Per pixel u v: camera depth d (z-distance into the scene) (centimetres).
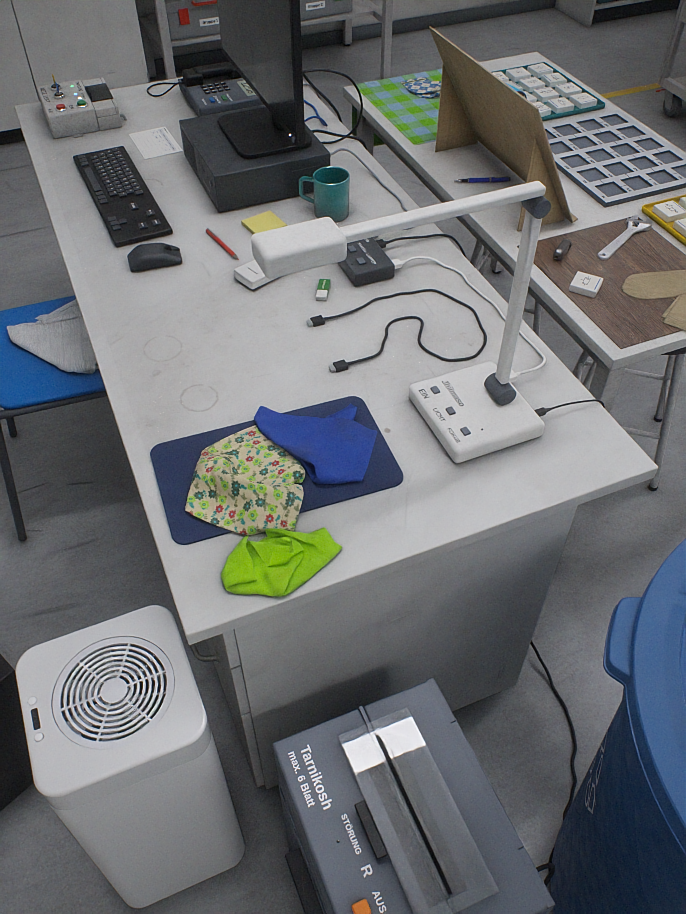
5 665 144.6
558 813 167.4
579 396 142.7
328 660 136.8
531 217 111.3
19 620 198.8
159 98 225.3
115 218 179.1
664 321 156.3
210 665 190.5
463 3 459.4
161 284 165.7
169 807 127.1
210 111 213.8
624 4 460.0
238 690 132.1
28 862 161.3
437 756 121.2
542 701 184.1
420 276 167.4
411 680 156.6
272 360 149.5
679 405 250.0
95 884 158.5
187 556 119.5
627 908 113.5
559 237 176.8
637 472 130.5
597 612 200.0
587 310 159.1
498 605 148.5
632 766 100.2
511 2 469.3
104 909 155.5
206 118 196.1
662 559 210.7
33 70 345.8
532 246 114.4
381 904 107.7
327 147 205.6
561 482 129.1
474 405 136.0
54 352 194.3
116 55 354.7
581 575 207.4
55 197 189.2
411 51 438.2
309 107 221.2
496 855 111.8
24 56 340.8
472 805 116.4
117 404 141.6
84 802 114.1
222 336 154.3
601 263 170.1
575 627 197.1
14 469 232.6
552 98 222.0
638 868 106.4
